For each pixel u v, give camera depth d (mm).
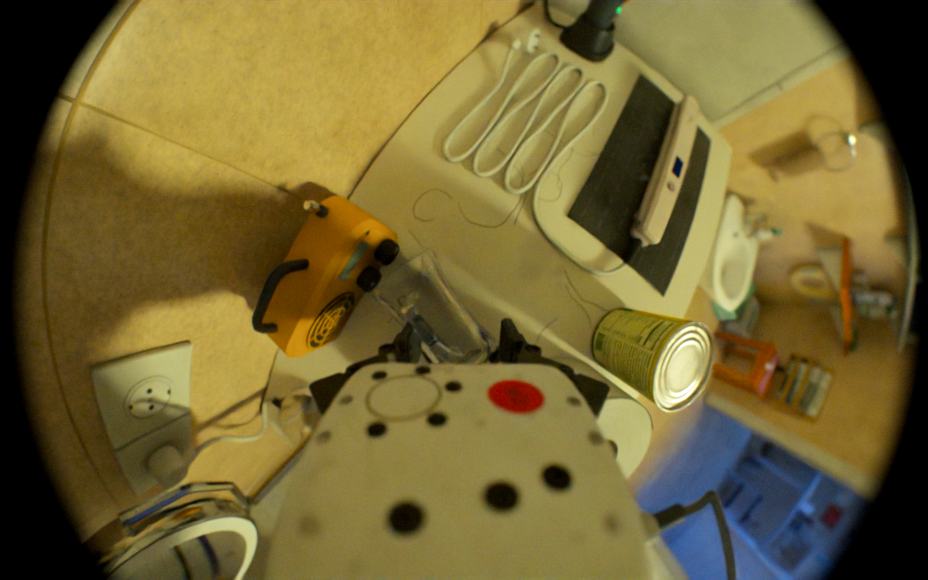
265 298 116
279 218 152
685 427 1099
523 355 122
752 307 877
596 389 101
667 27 123
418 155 218
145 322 64
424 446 54
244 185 104
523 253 225
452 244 225
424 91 206
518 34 176
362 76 128
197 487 56
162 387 79
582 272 225
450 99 212
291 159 129
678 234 216
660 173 189
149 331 68
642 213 205
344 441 54
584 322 229
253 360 199
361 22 86
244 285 148
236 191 101
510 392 78
